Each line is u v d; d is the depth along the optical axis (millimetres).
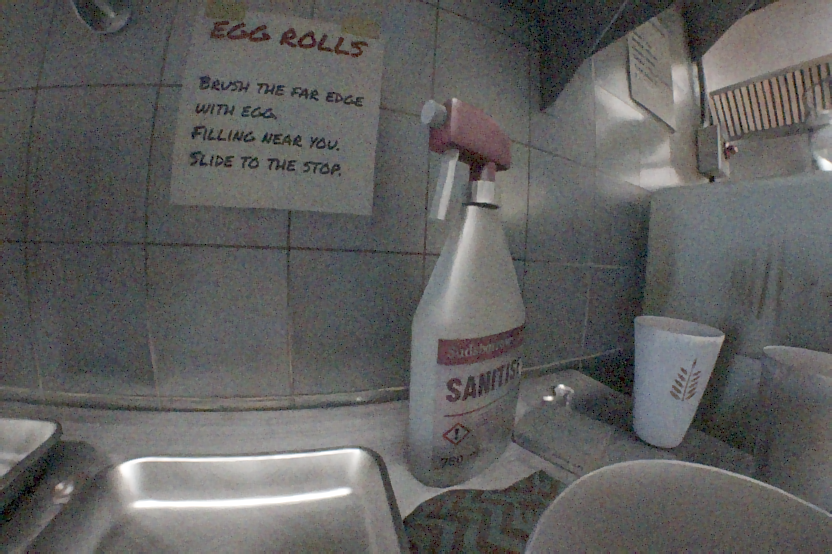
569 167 392
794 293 218
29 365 151
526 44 345
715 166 536
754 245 263
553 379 383
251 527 128
